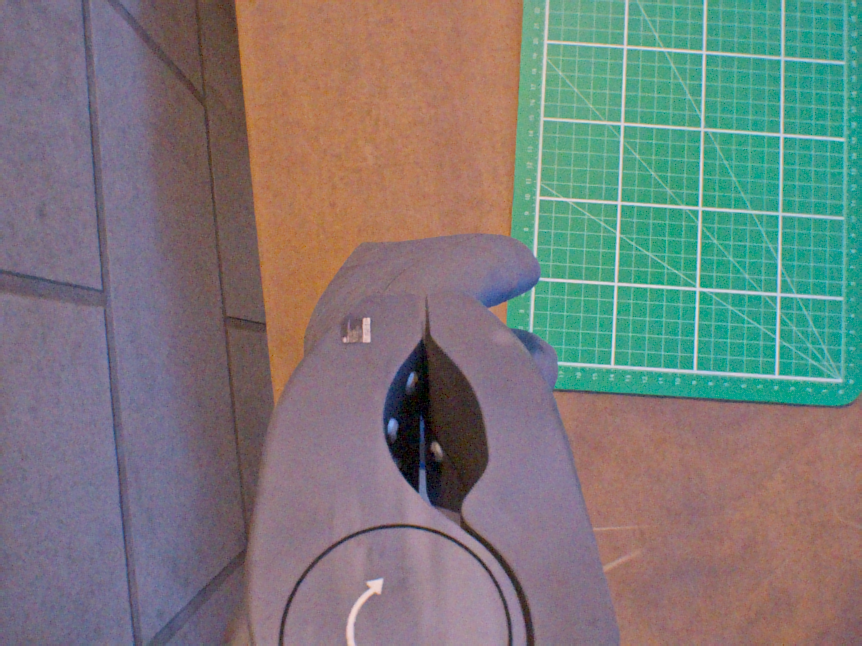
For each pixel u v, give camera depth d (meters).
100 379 0.351
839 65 0.398
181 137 0.521
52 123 0.332
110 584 0.335
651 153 0.394
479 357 0.154
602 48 0.399
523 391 0.143
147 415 0.403
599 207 0.392
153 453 0.405
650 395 0.386
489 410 0.138
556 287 0.388
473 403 0.145
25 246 0.298
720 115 0.396
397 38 0.402
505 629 0.103
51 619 0.283
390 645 0.101
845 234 0.390
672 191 0.392
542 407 0.139
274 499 0.120
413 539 0.115
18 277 0.290
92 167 0.370
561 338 0.386
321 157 0.397
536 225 0.391
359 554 0.112
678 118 0.396
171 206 0.483
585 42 0.399
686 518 0.380
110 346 0.367
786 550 0.379
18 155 0.300
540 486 0.124
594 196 0.392
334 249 0.393
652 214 0.391
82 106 0.366
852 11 0.401
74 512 0.311
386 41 0.402
